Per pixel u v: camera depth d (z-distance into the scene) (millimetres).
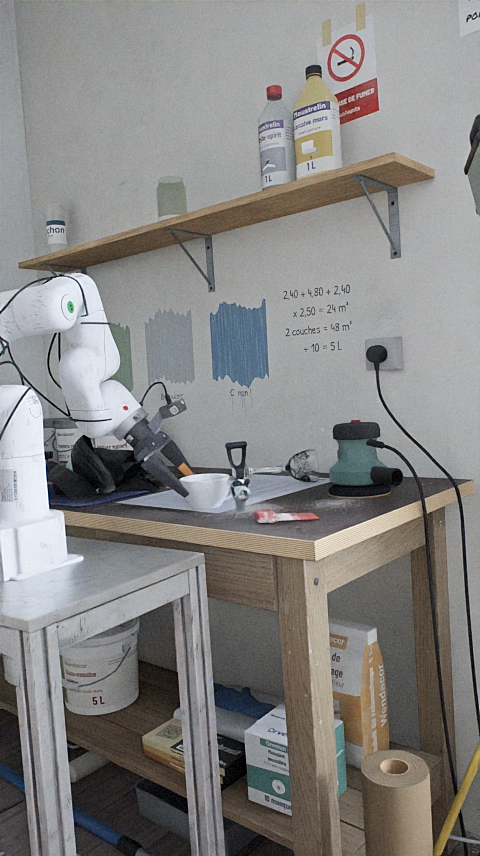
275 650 1870
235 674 1977
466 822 1550
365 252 1578
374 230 1558
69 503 1458
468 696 1518
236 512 1262
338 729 1339
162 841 1574
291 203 1588
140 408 1321
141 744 1587
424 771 1012
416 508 1250
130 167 2059
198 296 1930
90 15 2110
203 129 1859
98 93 2120
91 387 1232
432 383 1503
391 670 1639
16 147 2359
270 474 1735
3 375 2318
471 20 1374
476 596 1484
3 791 1814
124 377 2168
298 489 1467
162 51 1929
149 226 1773
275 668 1876
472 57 1381
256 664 1921
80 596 894
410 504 1234
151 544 1290
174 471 1921
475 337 1431
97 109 2130
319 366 1689
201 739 1070
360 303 1599
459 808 1243
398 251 1520
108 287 2178
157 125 1969
